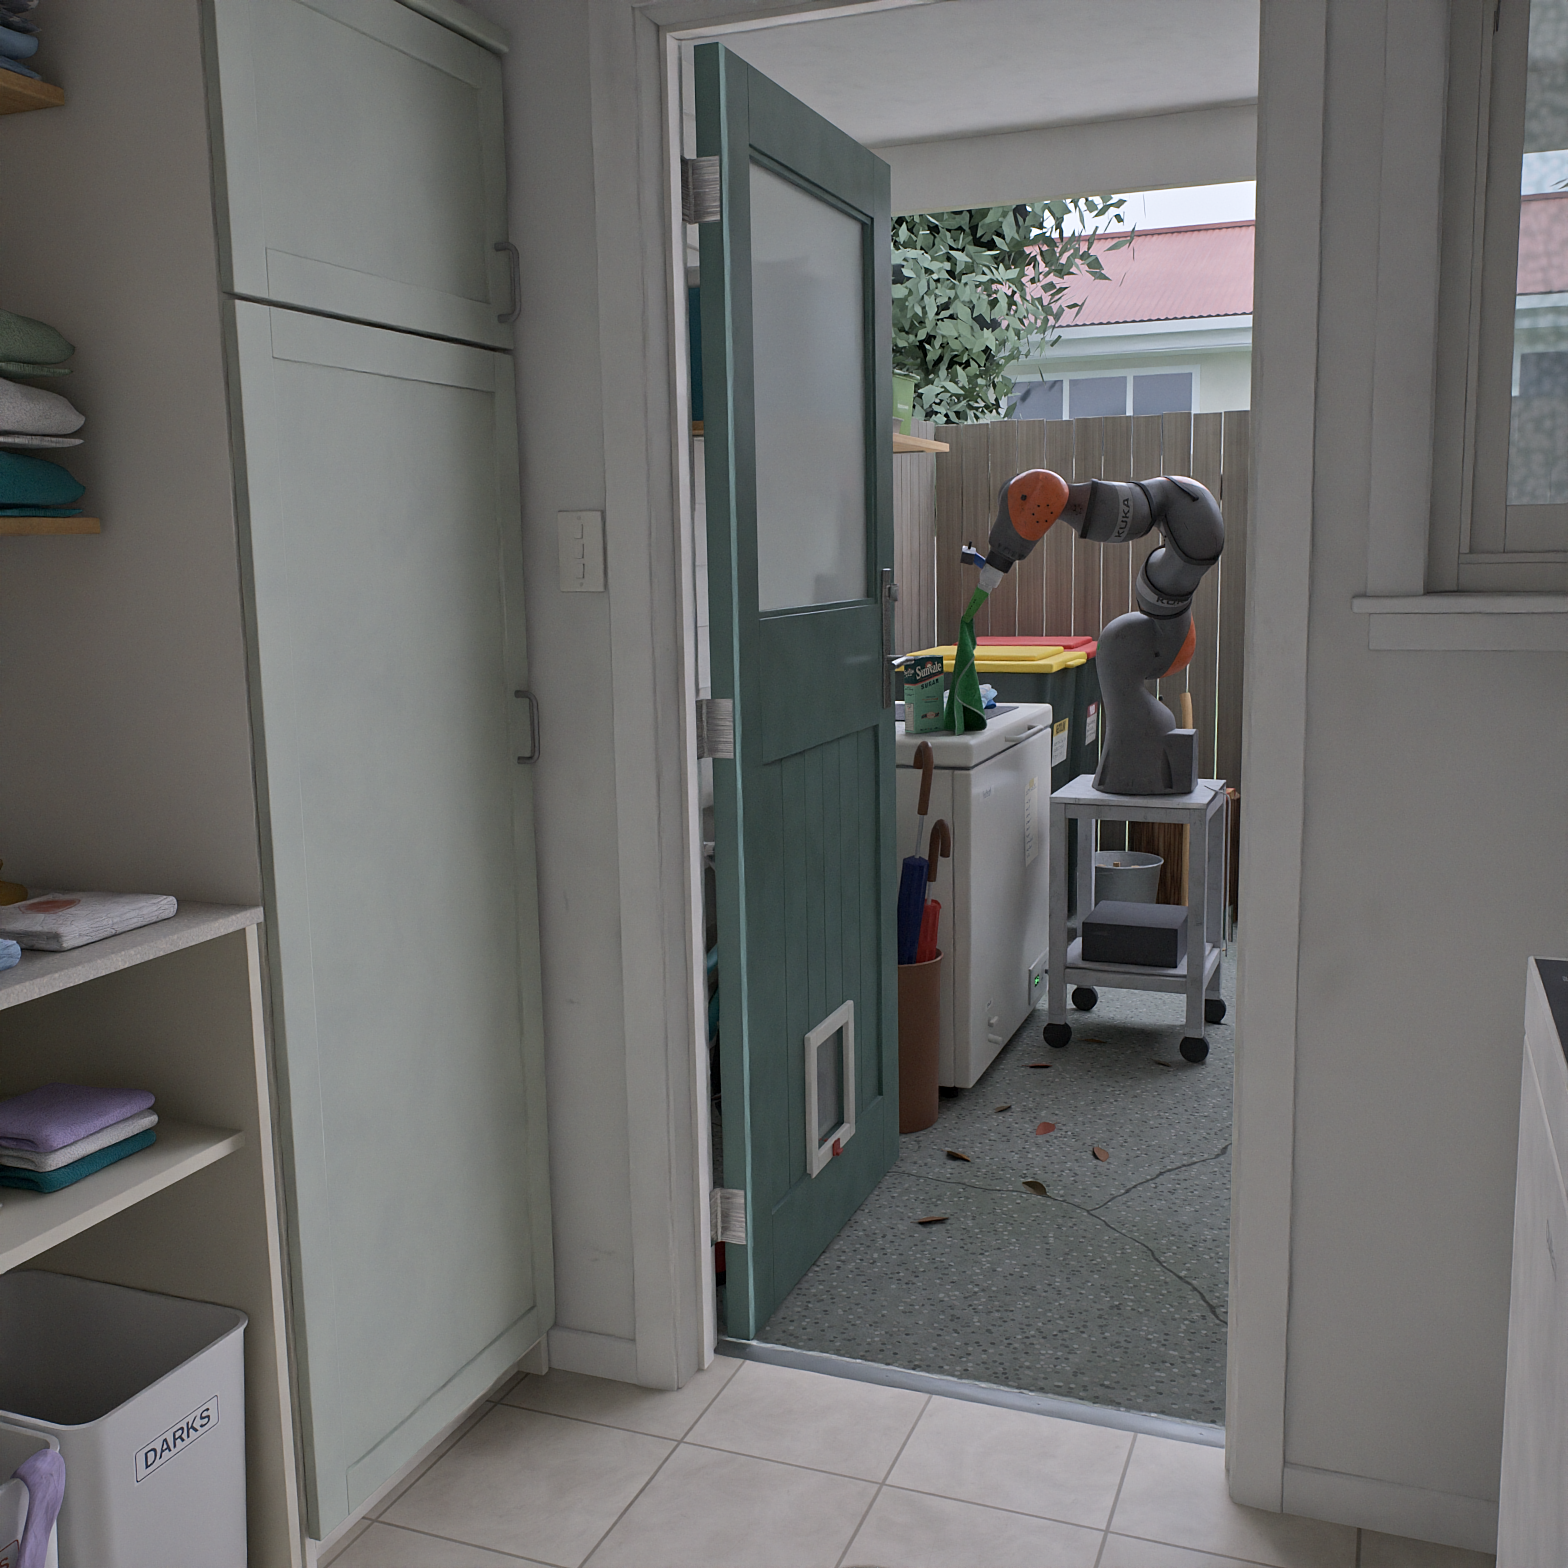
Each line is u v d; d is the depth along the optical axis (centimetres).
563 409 221.2
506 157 218.8
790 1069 264.6
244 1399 181.6
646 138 212.2
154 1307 186.0
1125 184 423.5
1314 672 189.3
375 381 191.9
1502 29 180.7
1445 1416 196.5
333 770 187.1
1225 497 528.7
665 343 219.9
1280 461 186.1
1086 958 393.6
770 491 249.3
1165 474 534.8
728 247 226.2
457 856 212.6
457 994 213.8
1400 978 190.8
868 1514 206.1
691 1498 210.3
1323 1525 201.9
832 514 276.7
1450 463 186.9
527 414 223.4
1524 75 180.5
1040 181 431.5
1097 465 542.7
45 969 150.3
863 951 299.2
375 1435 199.9
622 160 211.2
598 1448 222.4
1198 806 371.3
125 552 177.5
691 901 232.2
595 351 218.1
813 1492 211.1
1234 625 533.6
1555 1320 99.1
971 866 345.5
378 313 190.9
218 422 170.2
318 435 182.3
